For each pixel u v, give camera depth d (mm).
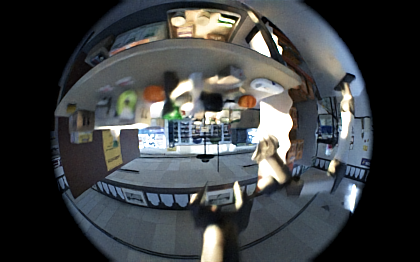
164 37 387
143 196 2384
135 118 341
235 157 6463
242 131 4056
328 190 131
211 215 135
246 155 6811
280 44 425
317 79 194
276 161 272
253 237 1442
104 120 228
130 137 1529
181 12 205
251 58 151
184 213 2568
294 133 754
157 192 2523
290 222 1403
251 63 168
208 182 3345
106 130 835
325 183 152
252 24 405
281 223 1592
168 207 2612
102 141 743
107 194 1981
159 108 590
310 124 582
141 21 179
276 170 266
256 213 2390
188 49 130
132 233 1068
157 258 611
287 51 442
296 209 1869
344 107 104
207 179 3575
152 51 113
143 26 228
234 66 189
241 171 4182
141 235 1164
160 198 2547
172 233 1629
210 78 253
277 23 69
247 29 483
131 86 222
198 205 151
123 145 1275
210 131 7184
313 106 523
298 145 620
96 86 122
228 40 469
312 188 184
